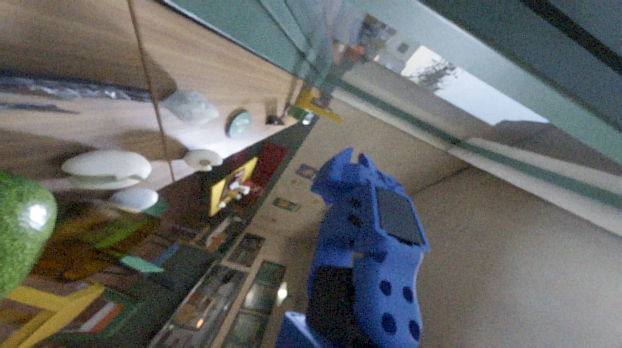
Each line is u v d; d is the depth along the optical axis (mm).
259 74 301
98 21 101
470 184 1545
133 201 183
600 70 98
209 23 163
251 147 2022
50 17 86
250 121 383
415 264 54
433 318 1181
